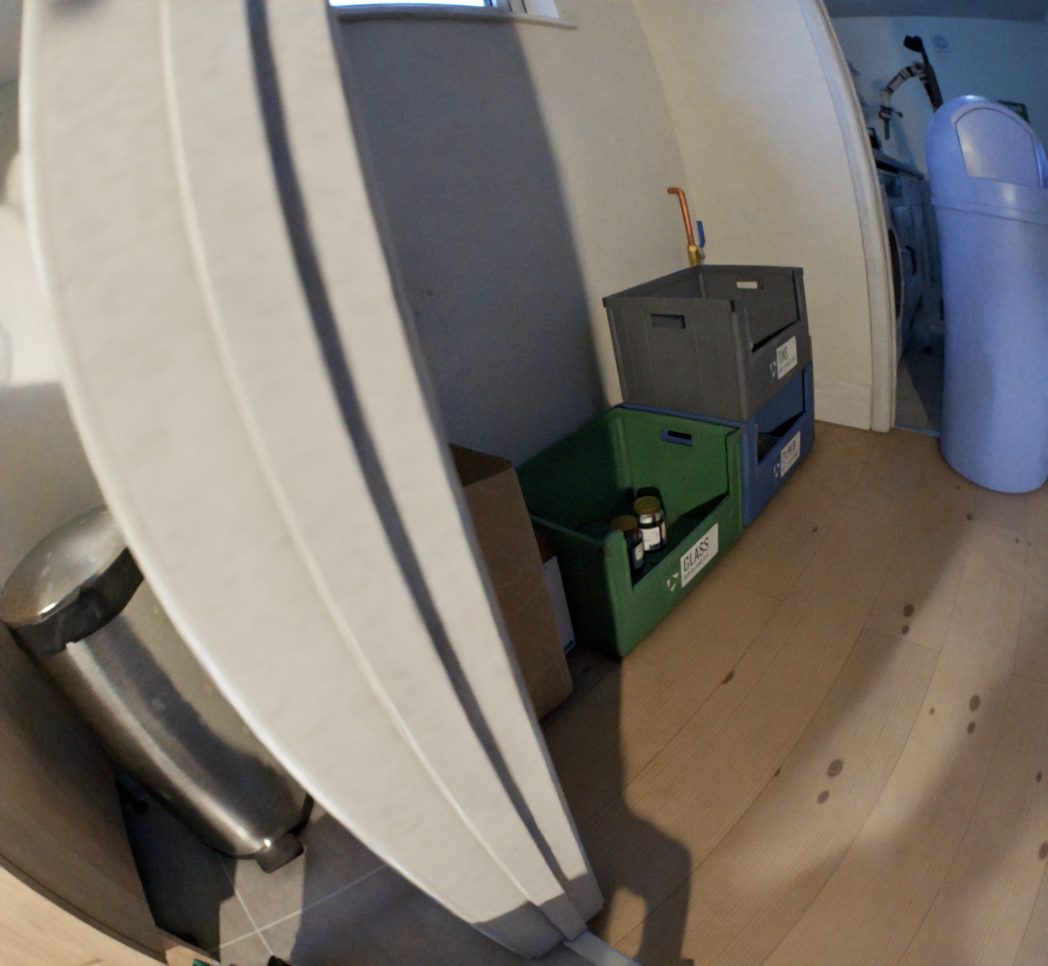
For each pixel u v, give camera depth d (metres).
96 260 0.125
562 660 0.869
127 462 0.147
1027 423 0.826
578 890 0.435
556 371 1.332
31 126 0.090
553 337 1.305
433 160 1.002
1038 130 1.519
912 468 1.192
